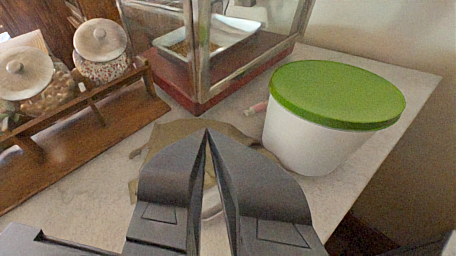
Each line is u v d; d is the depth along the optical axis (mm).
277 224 52
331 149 235
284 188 55
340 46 539
